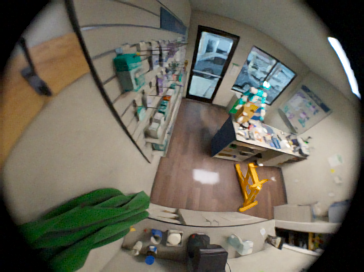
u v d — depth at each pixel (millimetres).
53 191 100
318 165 753
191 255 384
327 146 615
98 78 180
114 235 179
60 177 126
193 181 1599
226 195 1473
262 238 453
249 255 367
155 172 1495
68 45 72
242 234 513
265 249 370
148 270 261
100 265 158
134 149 566
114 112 300
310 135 1049
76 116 163
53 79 76
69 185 149
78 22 58
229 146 1441
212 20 1040
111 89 245
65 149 143
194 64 2004
